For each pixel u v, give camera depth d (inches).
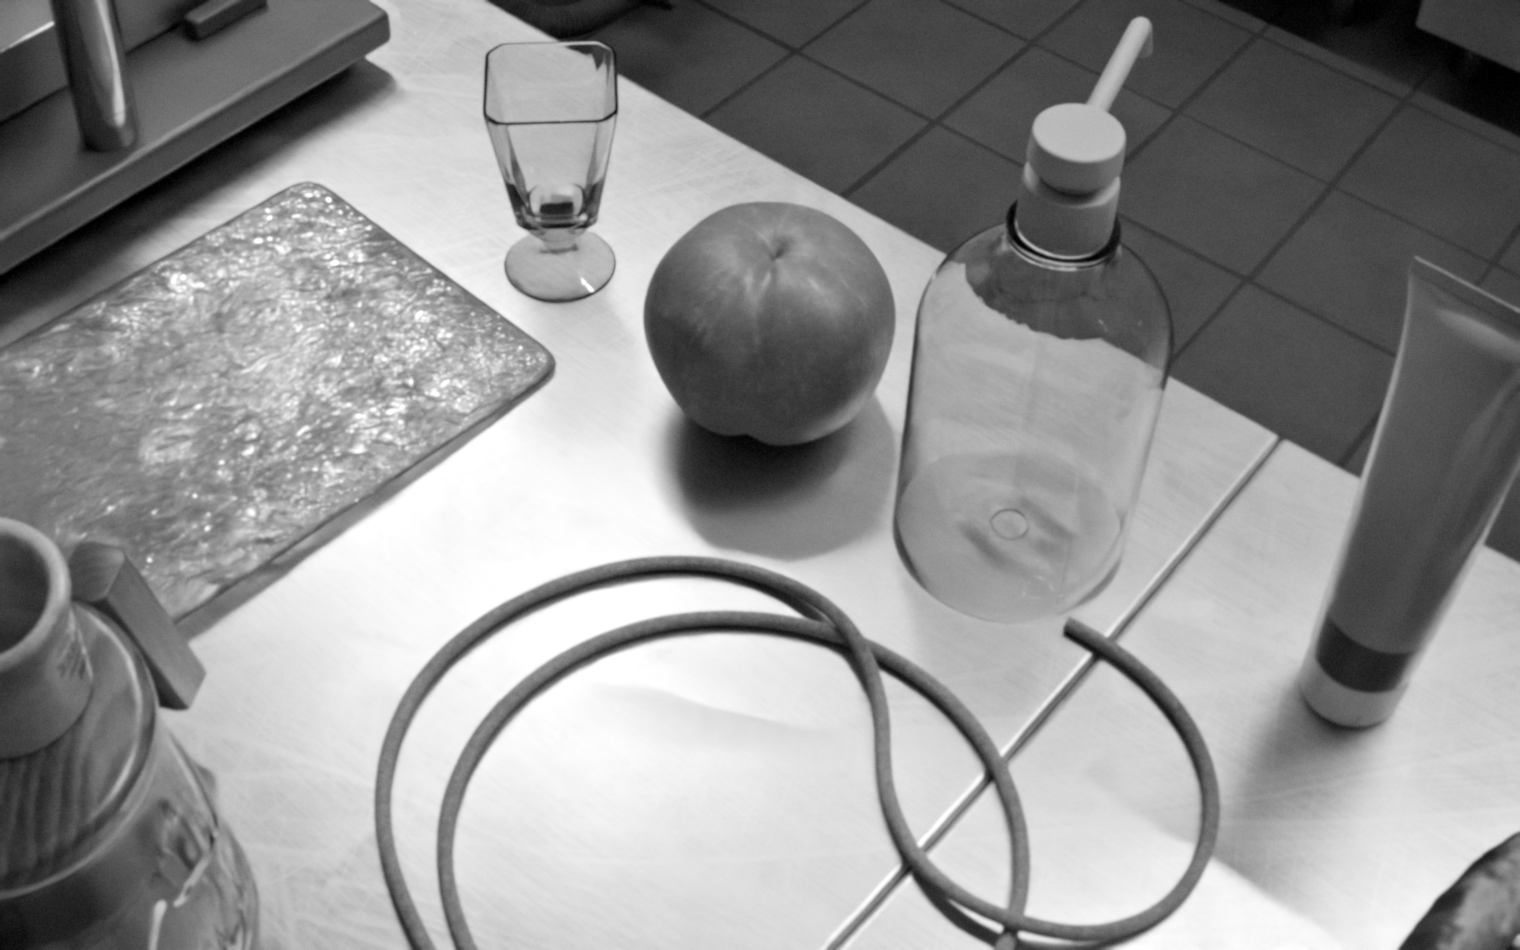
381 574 23.93
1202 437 25.95
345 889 20.24
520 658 22.93
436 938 19.79
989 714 22.32
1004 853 20.75
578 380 26.78
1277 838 20.80
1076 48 90.56
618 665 22.88
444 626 23.30
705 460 25.61
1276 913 20.00
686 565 23.98
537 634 23.24
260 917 19.89
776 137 85.03
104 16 27.54
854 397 24.71
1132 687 22.61
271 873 20.36
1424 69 89.46
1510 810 20.93
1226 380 73.18
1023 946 19.77
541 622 23.39
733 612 23.33
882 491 25.19
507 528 24.60
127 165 28.64
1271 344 74.74
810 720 22.26
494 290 28.21
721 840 20.90
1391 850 20.59
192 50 30.90
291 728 21.98
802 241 24.96
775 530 24.65
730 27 91.60
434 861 20.59
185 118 29.48
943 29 91.67
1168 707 22.20
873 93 87.64
